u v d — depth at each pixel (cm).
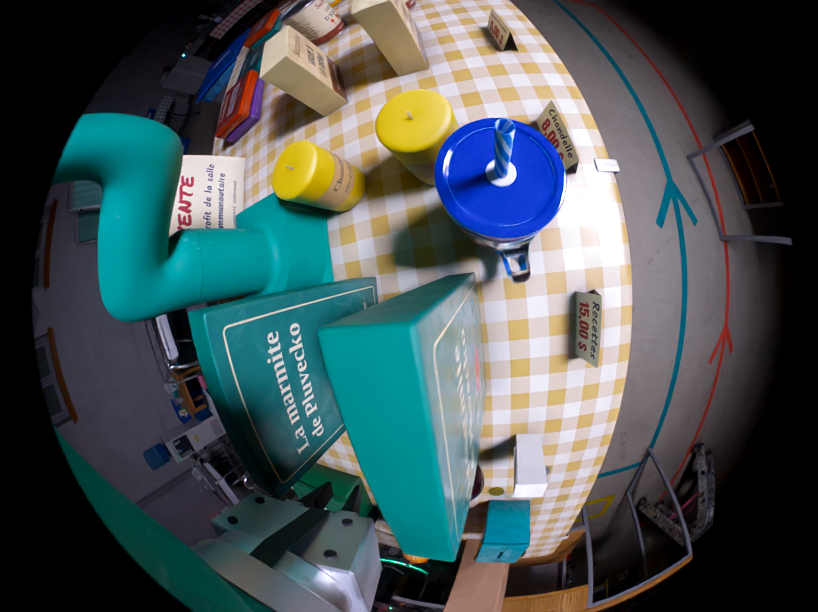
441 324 8.2
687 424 64.3
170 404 177.8
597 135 17.7
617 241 19.8
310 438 16.8
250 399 12.0
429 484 6.6
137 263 8.9
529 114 20.0
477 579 22.4
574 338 23.4
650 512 58.3
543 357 24.9
